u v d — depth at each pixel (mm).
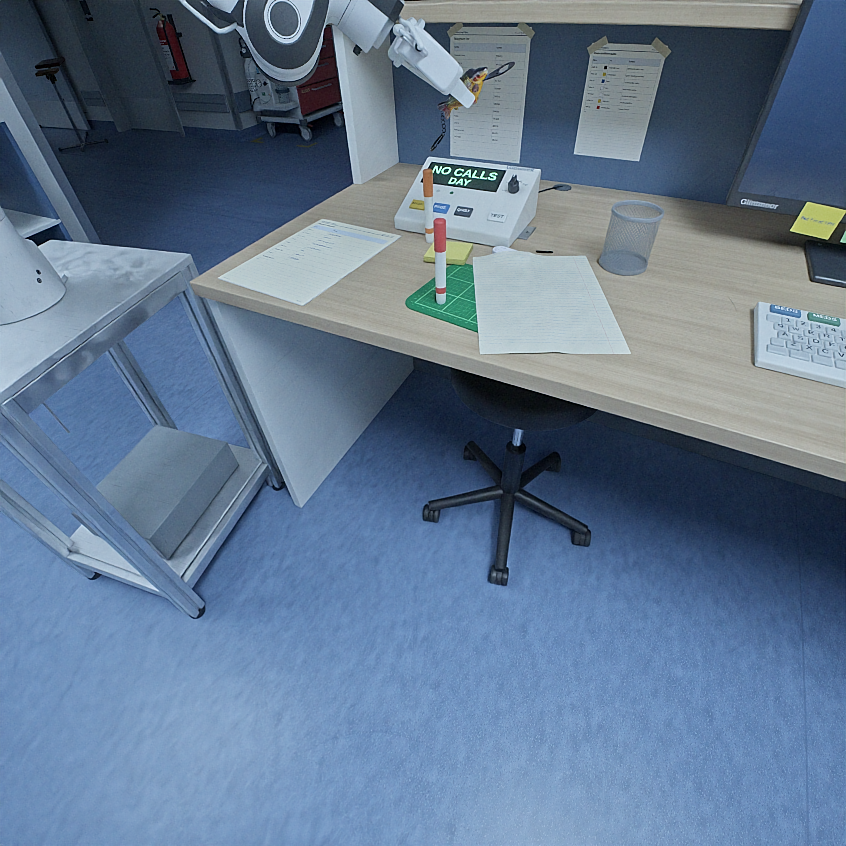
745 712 945
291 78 610
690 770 881
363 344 1394
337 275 804
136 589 1195
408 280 785
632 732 932
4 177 1692
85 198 3442
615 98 943
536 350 629
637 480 1383
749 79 827
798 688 970
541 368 606
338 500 1375
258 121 4264
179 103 4383
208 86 4137
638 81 906
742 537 1233
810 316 631
